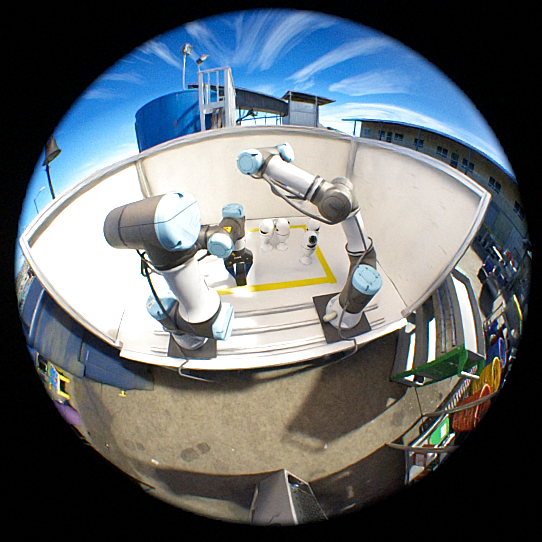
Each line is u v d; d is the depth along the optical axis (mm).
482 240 2598
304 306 532
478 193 117
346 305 386
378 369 898
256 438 605
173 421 597
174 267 181
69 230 193
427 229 391
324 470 362
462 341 293
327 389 853
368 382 840
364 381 853
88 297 290
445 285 597
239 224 404
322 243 819
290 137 650
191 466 326
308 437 601
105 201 374
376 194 643
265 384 901
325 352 435
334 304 462
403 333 947
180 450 419
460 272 585
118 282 482
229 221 379
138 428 425
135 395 647
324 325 473
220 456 461
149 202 135
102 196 348
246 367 415
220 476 310
